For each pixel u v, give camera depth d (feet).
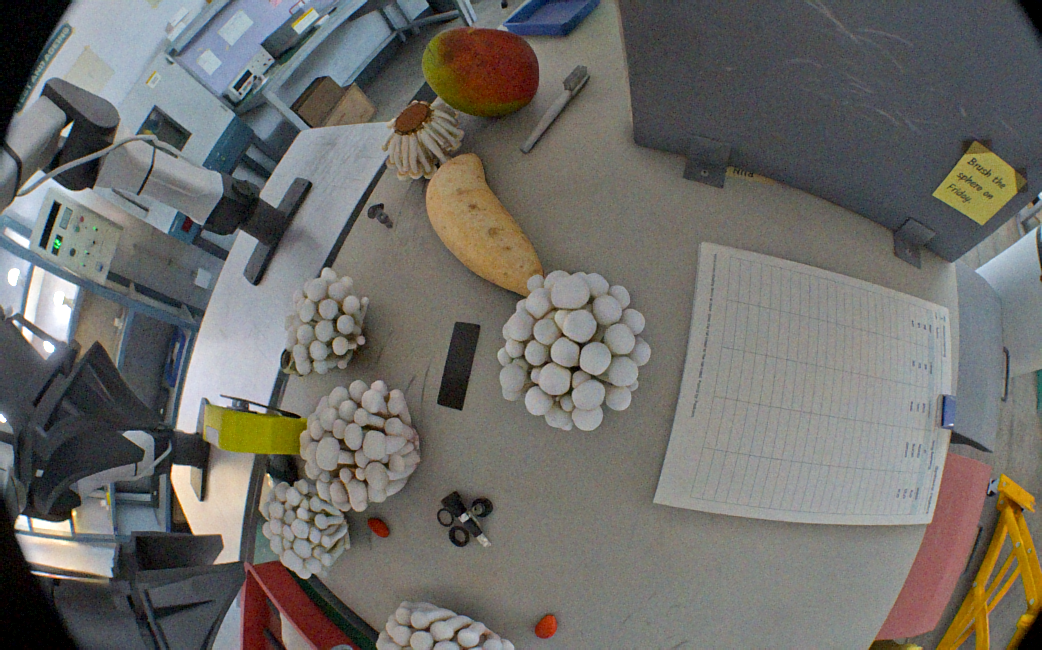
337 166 1.484
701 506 0.698
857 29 0.308
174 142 2.942
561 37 1.344
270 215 1.367
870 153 0.555
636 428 0.804
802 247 0.805
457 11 6.054
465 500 0.853
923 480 0.497
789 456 0.669
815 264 0.782
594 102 1.139
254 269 1.424
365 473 0.682
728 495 0.687
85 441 0.234
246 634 0.708
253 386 1.227
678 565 0.673
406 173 1.161
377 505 0.909
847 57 0.382
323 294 0.879
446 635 0.568
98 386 0.274
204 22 2.096
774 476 0.667
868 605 0.442
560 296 0.664
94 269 1.771
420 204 1.195
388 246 1.177
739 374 0.763
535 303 0.687
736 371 0.767
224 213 1.079
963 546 0.621
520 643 0.688
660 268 0.901
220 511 1.117
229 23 2.770
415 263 1.117
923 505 0.472
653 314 0.872
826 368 0.697
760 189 0.885
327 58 5.365
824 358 0.705
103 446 0.288
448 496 0.811
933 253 0.649
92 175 0.357
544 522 0.789
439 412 0.944
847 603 0.475
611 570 0.711
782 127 0.673
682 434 0.762
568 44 1.309
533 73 0.983
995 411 0.772
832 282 0.746
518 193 1.089
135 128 1.678
